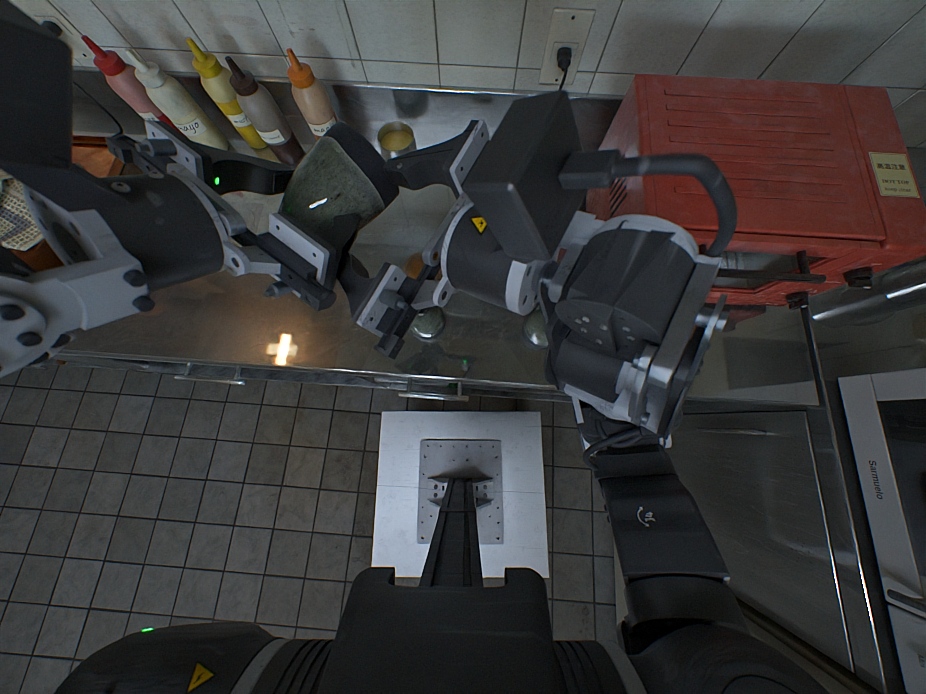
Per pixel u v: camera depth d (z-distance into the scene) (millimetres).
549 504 1266
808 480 600
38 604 1188
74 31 609
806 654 578
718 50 567
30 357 133
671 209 419
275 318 619
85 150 623
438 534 423
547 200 116
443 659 160
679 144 444
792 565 618
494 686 144
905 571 469
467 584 313
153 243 153
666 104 460
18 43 93
